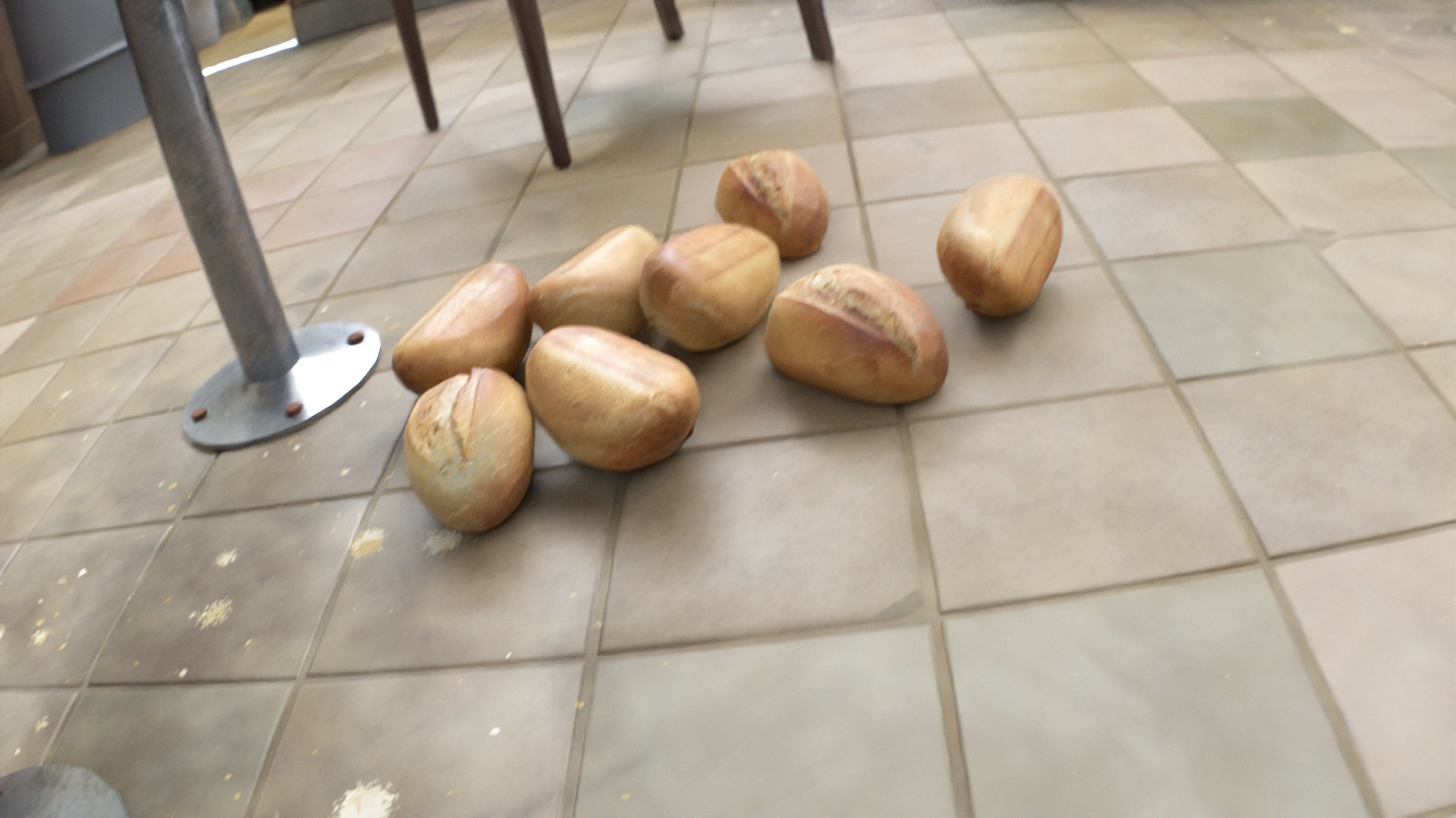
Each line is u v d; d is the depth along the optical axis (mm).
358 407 953
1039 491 702
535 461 830
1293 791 474
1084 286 913
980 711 562
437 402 768
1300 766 485
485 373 791
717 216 1161
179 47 822
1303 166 1057
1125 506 674
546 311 881
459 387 783
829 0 1965
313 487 855
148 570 799
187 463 928
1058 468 718
